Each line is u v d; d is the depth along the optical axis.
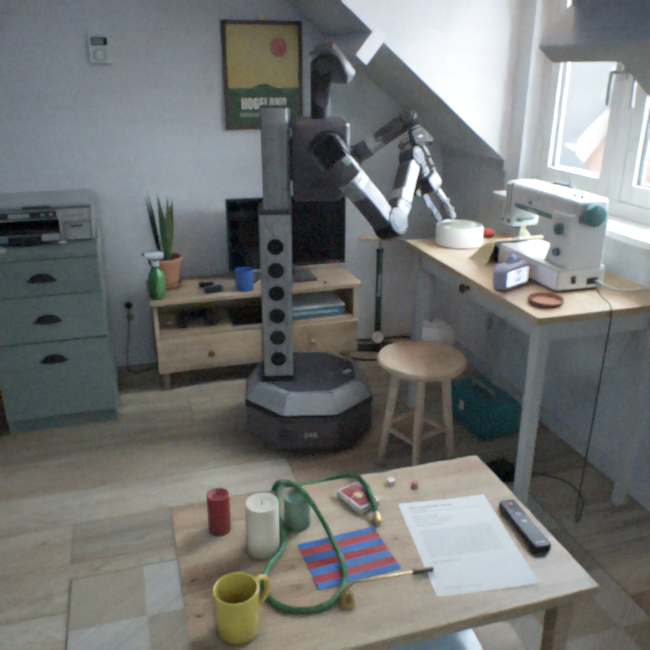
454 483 1.647
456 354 2.312
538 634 1.725
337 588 1.315
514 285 2.058
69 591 1.869
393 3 2.468
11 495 2.294
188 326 3.040
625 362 2.264
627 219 2.365
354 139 3.221
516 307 1.929
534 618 1.775
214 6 2.843
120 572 1.936
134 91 2.868
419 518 1.519
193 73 2.911
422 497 1.593
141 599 1.838
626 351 2.254
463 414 2.721
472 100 2.689
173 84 2.903
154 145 2.968
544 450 2.564
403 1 2.476
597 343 2.392
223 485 2.349
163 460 2.498
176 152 3.005
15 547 2.047
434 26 2.541
